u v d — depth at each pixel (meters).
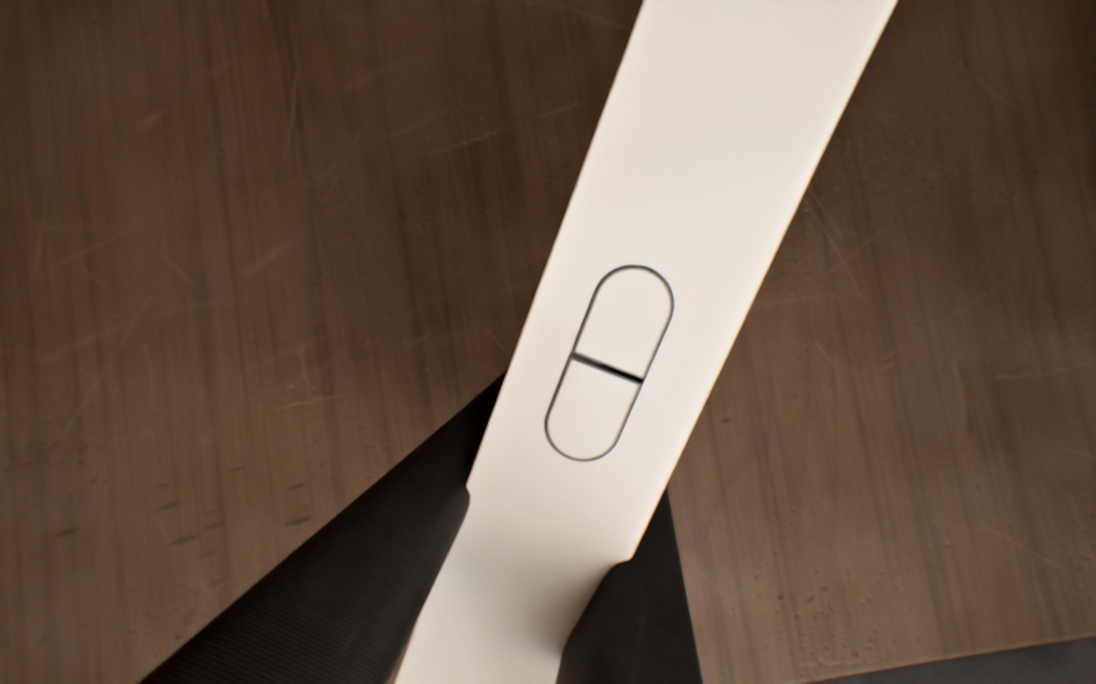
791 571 0.175
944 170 0.190
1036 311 0.188
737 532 0.175
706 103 0.056
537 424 0.065
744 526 0.176
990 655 0.184
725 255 0.059
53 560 0.162
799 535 0.176
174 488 0.165
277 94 0.177
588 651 0.062
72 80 0.173
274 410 0.169
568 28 0.185
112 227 0.170
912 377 0.183
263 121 0.176
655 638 0.062
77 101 0.173
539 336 0.063
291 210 0.174
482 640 0.073
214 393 0.168
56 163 0.171
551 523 0.068
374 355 0.172
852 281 0.185
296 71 0.178
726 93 0.055
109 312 0.168
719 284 0.060
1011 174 0.191
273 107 0.177
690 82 0.056
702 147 0.057
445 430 0.074
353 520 0.059
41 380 0.166
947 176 0.190
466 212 0.178
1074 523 0.183
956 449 0.182
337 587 0.054
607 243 0.060
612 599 0.064
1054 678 0.185
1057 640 0.180
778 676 0.172
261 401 0.169
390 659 0.052
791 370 0.181
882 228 0.187
